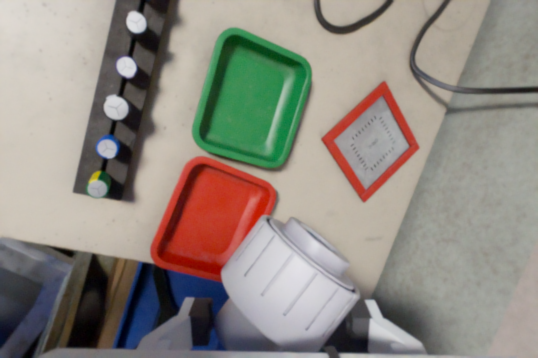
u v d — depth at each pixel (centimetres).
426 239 34.3
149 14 22.1
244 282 15.6
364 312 16.4
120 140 23.1
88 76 22.7
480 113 33.0
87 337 106.4
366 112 31.2
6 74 21.1
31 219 23.3
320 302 14.8
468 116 34.1
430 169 36.3
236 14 25.4
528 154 28.1
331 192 31.9
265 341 16.2
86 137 22.3
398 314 34.7
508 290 26.5
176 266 25.5
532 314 24.7
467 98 34.7
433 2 31.6
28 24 20.9
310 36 27.9
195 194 26.9
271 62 26.7
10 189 22.4
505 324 26.1
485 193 30.3
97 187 20.9
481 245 29.3
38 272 83.5
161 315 57.6
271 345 16.3
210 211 27.7
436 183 35.1
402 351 13.7
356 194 33.1
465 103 34.8
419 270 34.0
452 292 30.4
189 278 60.7
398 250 37.0
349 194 32.8
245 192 28.5
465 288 29.5
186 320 16.0
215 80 25.5
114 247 25.7
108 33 21.5
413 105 33.3
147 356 12.7
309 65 26.0
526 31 31.2
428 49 32.6
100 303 105.7
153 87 24.3
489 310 27.3
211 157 27.0
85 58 22.4
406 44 31.5
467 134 33.6
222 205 28.0
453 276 30.7
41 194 23.2
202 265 27.3
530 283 25.4
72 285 79.6
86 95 22.9
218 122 26.4
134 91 22.7
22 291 77.8
